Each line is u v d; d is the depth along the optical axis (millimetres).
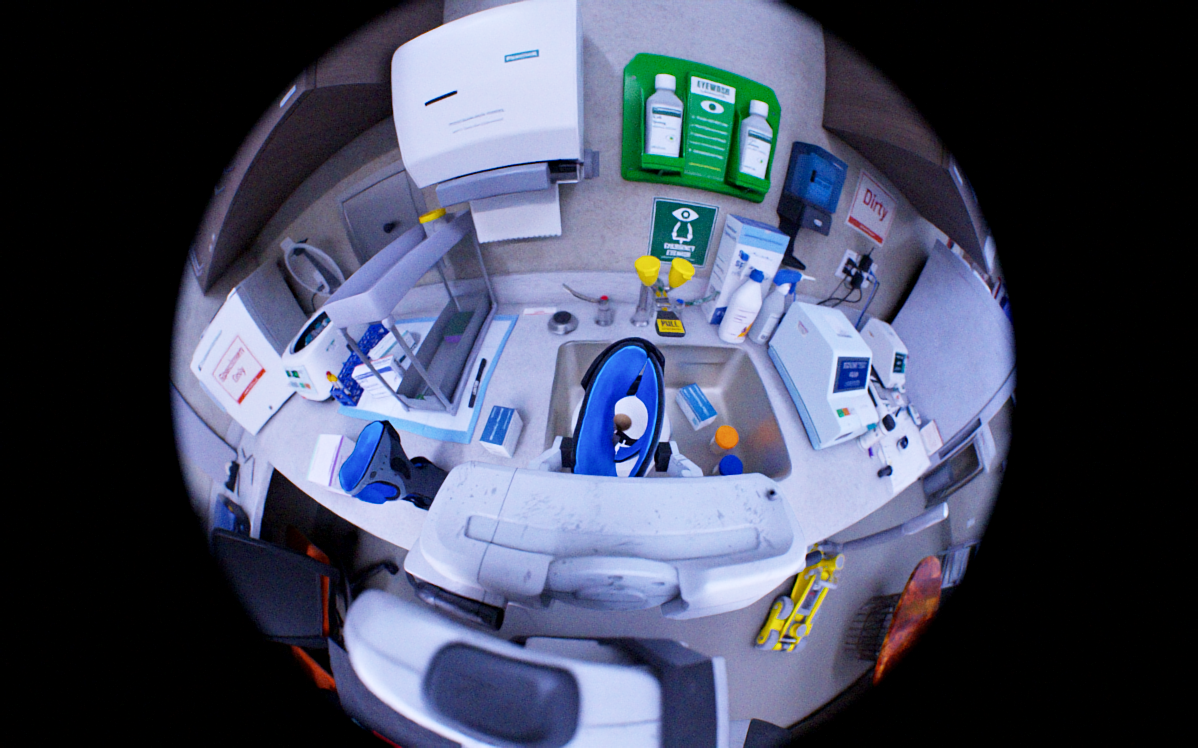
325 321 522
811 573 637
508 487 121
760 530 89
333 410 474
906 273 422
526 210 438
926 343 363
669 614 78
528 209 436
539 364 574
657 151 359
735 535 91
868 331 559
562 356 616
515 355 594
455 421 473
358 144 261
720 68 194
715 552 85
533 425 474
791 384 494
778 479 380
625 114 329
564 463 172
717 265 586
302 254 348
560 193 496
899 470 312
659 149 355
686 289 680
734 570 65
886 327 503
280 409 451
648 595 79
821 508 324
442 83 138
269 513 379
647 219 543
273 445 355
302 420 438
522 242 599
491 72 144
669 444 172
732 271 531
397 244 399
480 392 521
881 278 499
